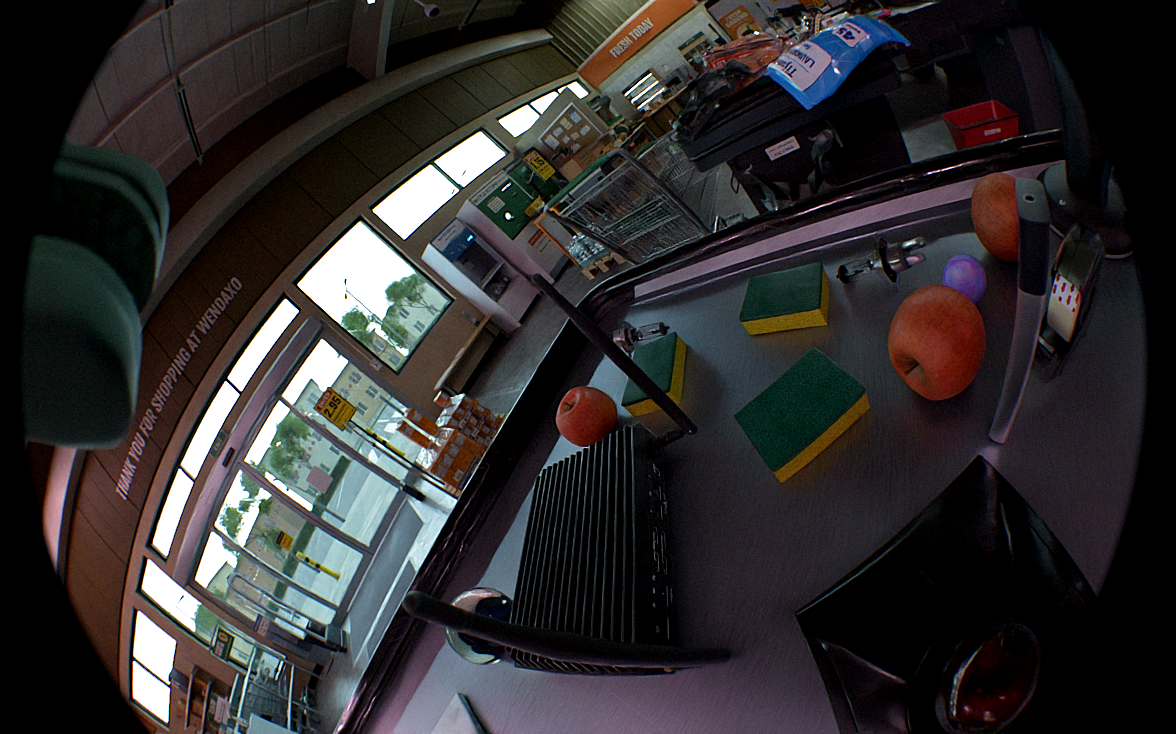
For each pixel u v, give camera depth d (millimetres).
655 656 99
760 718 95
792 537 161
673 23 5592
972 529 69
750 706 104
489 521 447
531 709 180
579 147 5402
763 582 155
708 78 976
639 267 510
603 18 6086
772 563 160
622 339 411
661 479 258
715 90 957
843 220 268
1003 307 103
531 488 427
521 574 244
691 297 415
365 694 282
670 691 139
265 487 2740
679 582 195
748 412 220
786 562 153
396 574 2613
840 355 208
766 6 2732
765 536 175
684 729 114
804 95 625
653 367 340
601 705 156
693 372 327
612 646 90
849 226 263
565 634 83
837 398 171
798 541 156
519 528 365
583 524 234
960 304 98
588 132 5083
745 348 292
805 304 235
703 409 287
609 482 245
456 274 4496
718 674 131
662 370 326
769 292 276
